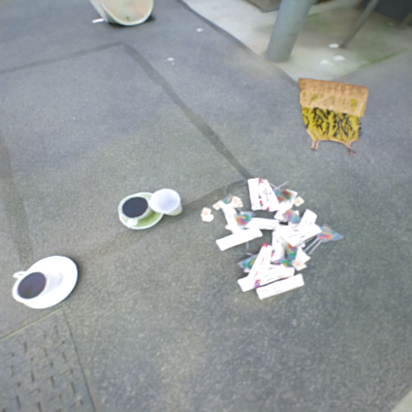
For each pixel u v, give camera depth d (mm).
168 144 594
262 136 615
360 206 507
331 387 344
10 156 565
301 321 389
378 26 960
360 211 501
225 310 396
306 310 398
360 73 776
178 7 1024
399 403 338
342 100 690
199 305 399
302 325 386
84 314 389
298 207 503
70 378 347
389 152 592
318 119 641
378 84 746
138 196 450
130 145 590
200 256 444
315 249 455
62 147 583
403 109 682
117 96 692
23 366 352
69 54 808
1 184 522
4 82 719
